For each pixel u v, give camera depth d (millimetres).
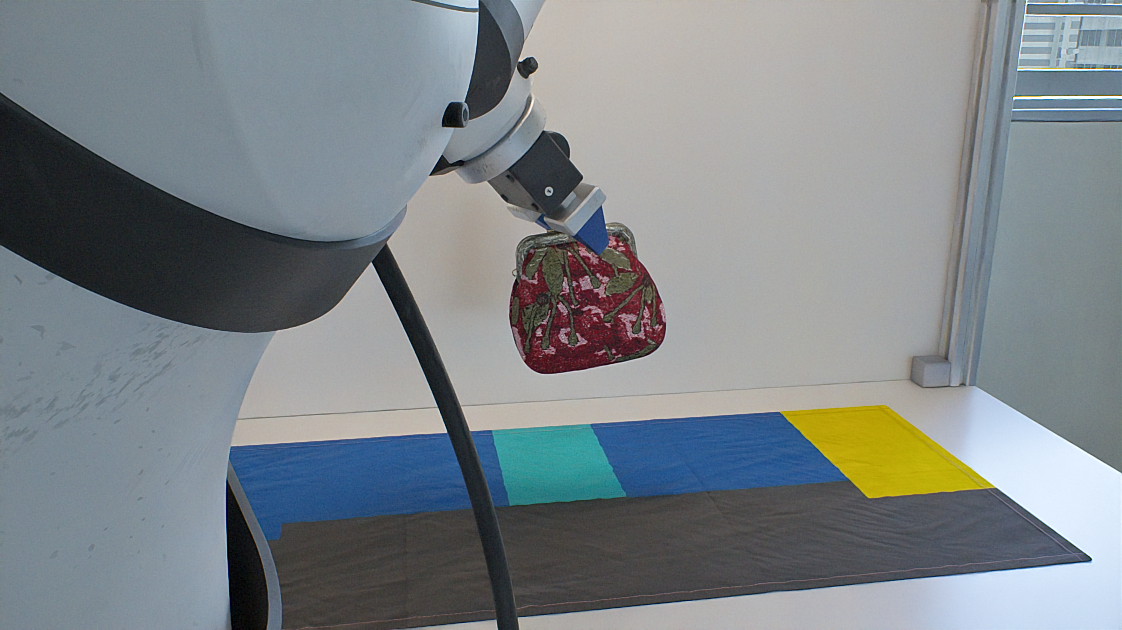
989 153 921
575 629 572
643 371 945
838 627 576
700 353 951
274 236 162
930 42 903
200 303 163
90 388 173
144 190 147
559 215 617
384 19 152
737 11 863
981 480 769
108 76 138
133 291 157
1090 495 746
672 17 854
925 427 877
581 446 829
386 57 155
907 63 905
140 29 135
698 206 908
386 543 666
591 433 856
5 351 161
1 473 174
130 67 138
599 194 613
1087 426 1526
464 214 870
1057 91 1428
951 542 673
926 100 919
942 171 942
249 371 213
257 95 142
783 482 762
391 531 683
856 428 871
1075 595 611
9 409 168
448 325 897
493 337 908
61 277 153
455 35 171
